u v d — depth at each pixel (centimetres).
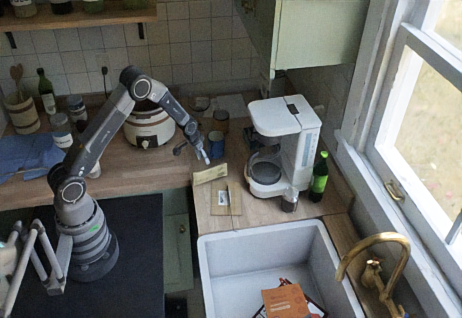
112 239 138.3
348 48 132.9
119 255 138.8
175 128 191.3
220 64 204.6
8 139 184.4
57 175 112.7
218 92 215.5
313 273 156.4
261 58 143.0
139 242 143.0
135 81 111.0
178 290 215.8
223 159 174.1
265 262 156.4
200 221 147.6
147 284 130.2
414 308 115.7
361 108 135.3
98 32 183.3
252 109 144.6
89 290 128.5
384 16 115.4
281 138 146.8
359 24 128.1
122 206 156.1
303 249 155.7
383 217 122.3
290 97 150.7
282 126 136.7
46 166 170.0
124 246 141.6
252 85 216.6
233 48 200.4
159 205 156.5
